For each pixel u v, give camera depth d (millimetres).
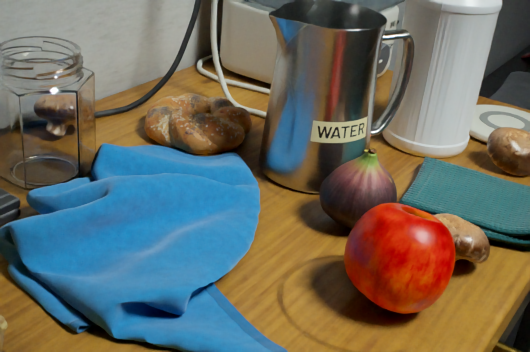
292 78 548
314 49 529
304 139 559
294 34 533
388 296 427
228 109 642
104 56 702
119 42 713
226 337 410
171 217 508
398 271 420
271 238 517
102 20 684
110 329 406
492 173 641
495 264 513
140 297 410
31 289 435
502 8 1835
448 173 610
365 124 569
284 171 577
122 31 712
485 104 790
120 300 407
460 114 640
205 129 616
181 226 504
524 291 505
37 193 497
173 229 500
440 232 429
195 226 494
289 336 426
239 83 766
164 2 749
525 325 862
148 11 733
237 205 534
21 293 439
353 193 508
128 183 483
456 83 622
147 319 423
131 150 556
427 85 627
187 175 520
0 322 371
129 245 480
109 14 689
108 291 415
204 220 512
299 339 424
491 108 752
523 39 2140
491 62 1923
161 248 467
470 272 501
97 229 470
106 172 539
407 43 588
